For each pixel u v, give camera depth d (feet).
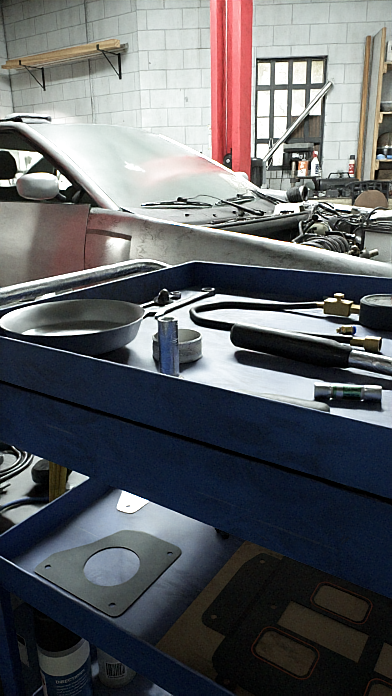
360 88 19.501
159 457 1.392
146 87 19.992
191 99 20.016
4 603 2.134
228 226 7.992
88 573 2.032
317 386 1.393
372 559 1.113
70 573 2.027
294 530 1.208
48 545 2.192
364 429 0.982
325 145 20.197
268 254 6.313
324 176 20.552
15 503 3.527
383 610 1.819
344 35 18.998
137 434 1.416
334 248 8.459
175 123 20.321
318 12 18.828
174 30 19.324
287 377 1.566
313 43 19.145
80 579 1.996
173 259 7.000
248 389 1.484
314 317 2.218
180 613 1.839
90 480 2.443
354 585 1.931
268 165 20.794
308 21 18.937
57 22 21.462
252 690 1.544
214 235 6.699
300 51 19.254
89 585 1.966
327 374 1.584
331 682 1.564
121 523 2.323
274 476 1.198
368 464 0.997
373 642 1.695
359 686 1.551
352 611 1.822
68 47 21.494
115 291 2.379
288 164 19.986
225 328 2.081
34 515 2.182
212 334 2.006
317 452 1.052
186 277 2.836
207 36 19.310
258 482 1.229
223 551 2.138
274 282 2.640
